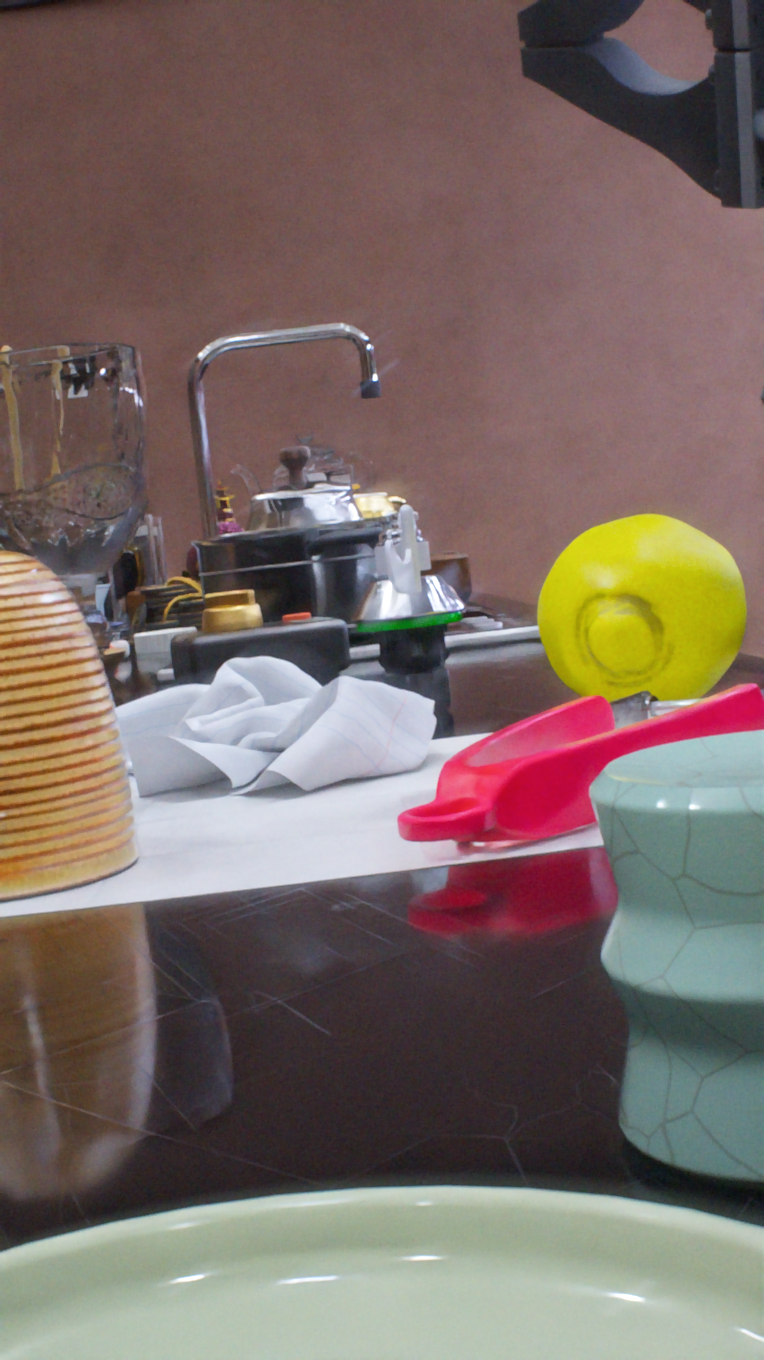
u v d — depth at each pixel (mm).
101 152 2793
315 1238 124
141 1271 122
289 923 292
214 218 2818
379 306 2851
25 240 2802
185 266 2824
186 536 2874
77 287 2817
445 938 268
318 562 992
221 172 2810
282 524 1238
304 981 251
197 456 1163
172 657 895
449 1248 122
